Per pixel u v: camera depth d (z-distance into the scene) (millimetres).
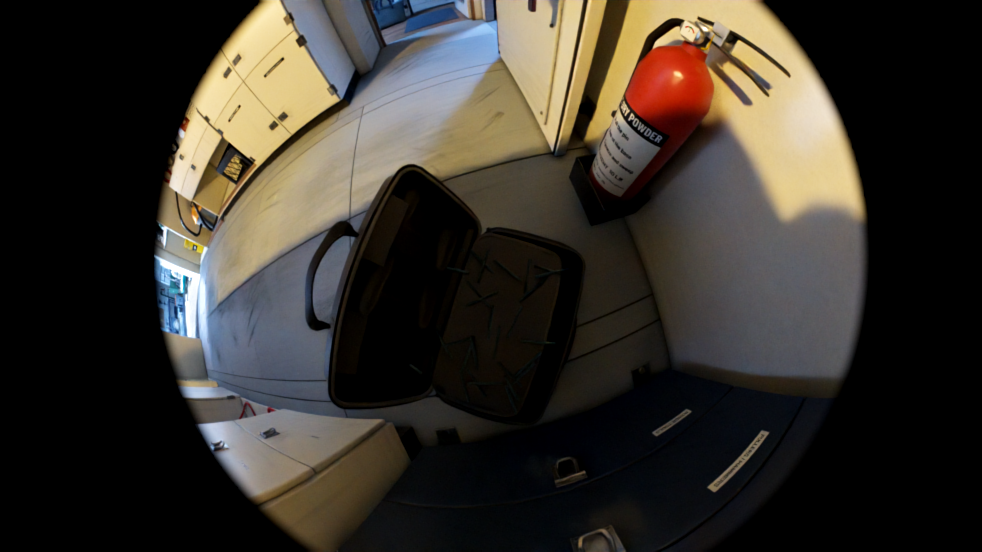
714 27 64
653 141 261
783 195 125
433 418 467
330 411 448
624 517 94
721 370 290
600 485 169
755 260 205
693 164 293
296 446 161
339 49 568
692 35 97
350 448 231
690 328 401
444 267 417
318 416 352
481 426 463
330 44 471
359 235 272
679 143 250
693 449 144
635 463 184
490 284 447
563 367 455
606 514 111
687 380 320
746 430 99
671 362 488
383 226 286
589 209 504
